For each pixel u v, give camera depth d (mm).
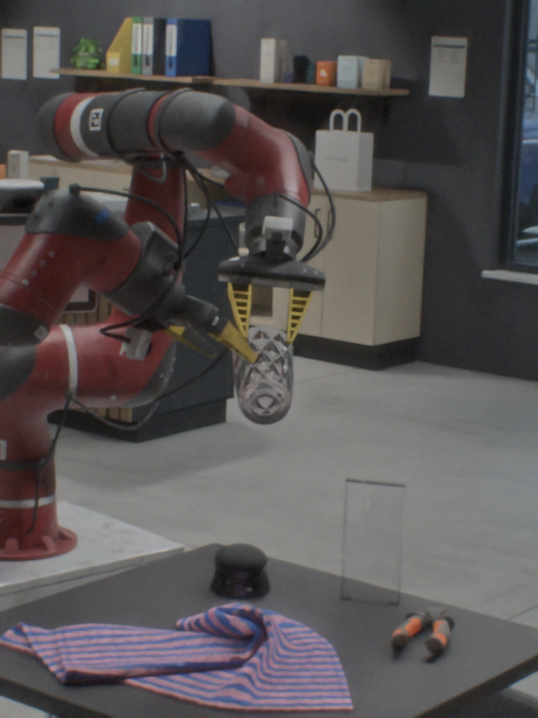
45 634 2230
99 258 2121
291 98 9887
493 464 7431
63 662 2135
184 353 7720
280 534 6325
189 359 7753
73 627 2240
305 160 2480
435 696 2106
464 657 2238
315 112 9799
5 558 2936
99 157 2770
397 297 9331
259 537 6280
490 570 6001
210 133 2399
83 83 10642
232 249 7877
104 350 2889
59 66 10930
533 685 4976
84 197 2120
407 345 9491
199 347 2315
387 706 2071
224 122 2397
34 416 2909
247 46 10028
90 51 10504
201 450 7486
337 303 9313
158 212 2849
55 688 2088
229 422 8013
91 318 7562
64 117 2668
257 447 7573
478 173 9218
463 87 9205
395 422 8133
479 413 8382
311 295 2380
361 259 9185
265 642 2143
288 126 9924
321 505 6717
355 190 9282
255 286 10187
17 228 2911
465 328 9384
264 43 9670
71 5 10806
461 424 8141
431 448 7667
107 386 2895
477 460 7488
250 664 2101
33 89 11090
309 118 9829
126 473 7074
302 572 2555
